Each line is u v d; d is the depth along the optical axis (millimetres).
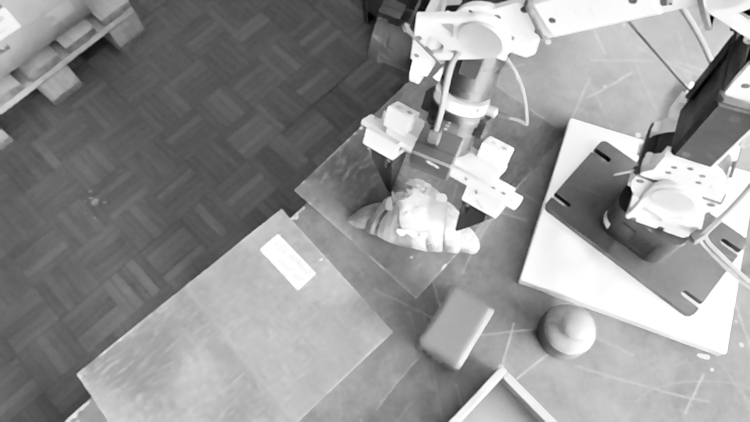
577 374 692
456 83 586
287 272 749
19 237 1614
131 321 1514
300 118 1729
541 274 720
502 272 742
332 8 1881
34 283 1562
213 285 747
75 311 1529
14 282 1565
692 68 849
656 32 875
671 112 582
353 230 769
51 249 1597
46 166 1695
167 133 1724
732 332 705
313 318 726
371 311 727
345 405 687
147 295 1539
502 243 757
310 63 1803
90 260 1581
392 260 751
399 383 695
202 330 725
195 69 1808
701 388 682
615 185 751
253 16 1879
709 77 512
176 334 724
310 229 773
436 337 662
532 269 723
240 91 1772
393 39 581
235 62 1813
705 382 684
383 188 791
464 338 661
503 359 701
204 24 1873
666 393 681
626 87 840
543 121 822
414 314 725
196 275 1555
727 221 738
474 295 683
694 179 554
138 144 1713
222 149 1698
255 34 1852
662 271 706
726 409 673
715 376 687
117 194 1654
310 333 719
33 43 1642
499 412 673
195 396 696
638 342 704
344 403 688
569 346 666
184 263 1569
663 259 706
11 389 1460
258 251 762
